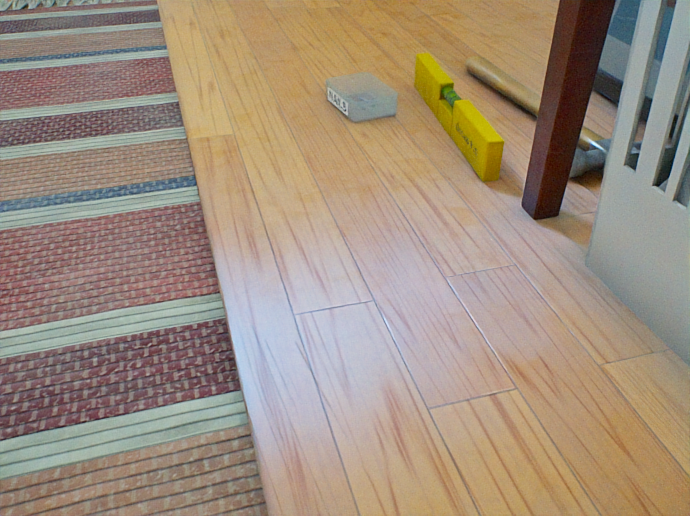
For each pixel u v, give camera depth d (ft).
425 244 1.666
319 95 2.449
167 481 1.080
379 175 1.956
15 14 3.206
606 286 1.532
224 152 2.071
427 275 1.562
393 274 1.564
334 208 1.804
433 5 3.437
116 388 1.244
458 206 1.816
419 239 1.684
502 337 1.389
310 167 1.994
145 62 2.674
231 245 1.658
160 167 1.952
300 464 1.129
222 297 1.491
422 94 2.417
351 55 2.806
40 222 1.707
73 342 1.345
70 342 1.345
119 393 1.234
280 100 2.408
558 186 1.707
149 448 1.133
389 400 1.246
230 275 1.558
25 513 1.032
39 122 2.203
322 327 1.411
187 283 1.504
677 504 1.070
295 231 1.711
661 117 1.256
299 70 2.658
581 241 1.681
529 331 1.405
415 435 1.180
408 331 1.403
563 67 1.513
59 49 2.796
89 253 1.597
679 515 1.054
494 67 2.500
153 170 1.937
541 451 1.153
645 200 1.346
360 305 1.471
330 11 3.338
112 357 1.311
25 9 3.276
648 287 1.391
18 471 1.094
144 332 1.370
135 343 1.344
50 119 2.222
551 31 3.091
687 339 1.311
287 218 1.761
